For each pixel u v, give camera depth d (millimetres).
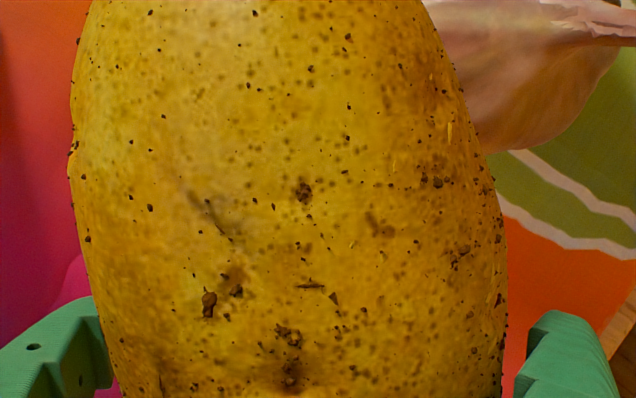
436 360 94
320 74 83
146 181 87
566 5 161
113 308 96
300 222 85
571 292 236
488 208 98
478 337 97
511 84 169
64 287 200
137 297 92
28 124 188
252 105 83
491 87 169
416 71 89
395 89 87
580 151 224
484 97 171
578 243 232
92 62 91
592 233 232
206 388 94
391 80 86
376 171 87
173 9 85
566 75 175
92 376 118
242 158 84
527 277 231
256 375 92
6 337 200
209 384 94
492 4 163
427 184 90
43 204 193
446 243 92
